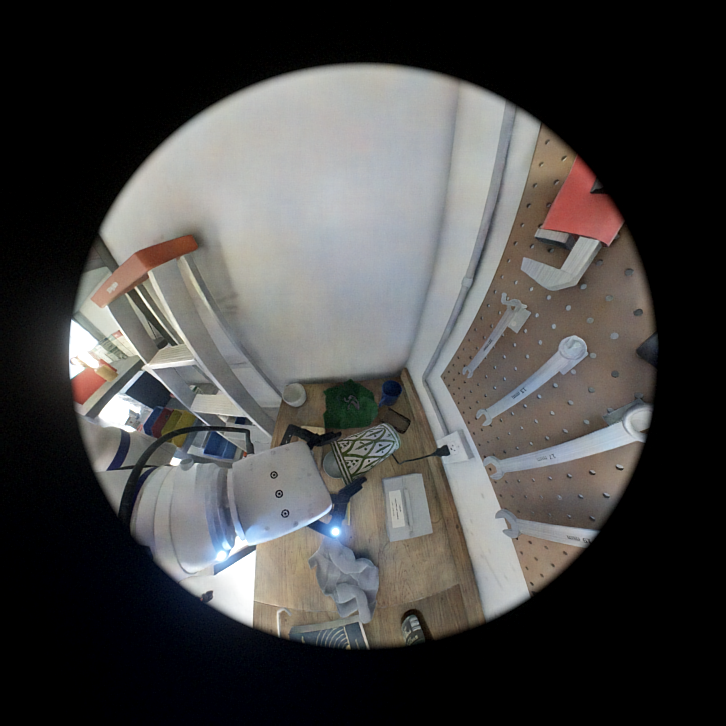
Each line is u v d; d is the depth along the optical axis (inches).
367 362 23.03
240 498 2.64
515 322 5.04
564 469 2.05
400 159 5.40
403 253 11.59
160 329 10.33
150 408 13.26
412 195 7.60
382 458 7.63
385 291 14.55
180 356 8.70
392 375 26.74
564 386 2.79
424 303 15.98
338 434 7.90
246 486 3.07
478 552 4.34
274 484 3.72
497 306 6.08
